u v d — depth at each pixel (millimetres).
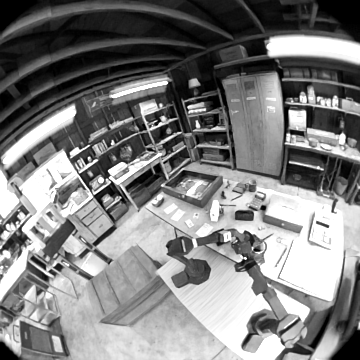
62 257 971
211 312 599
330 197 1227
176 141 3492
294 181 1770
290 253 579
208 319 565
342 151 879
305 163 1421
